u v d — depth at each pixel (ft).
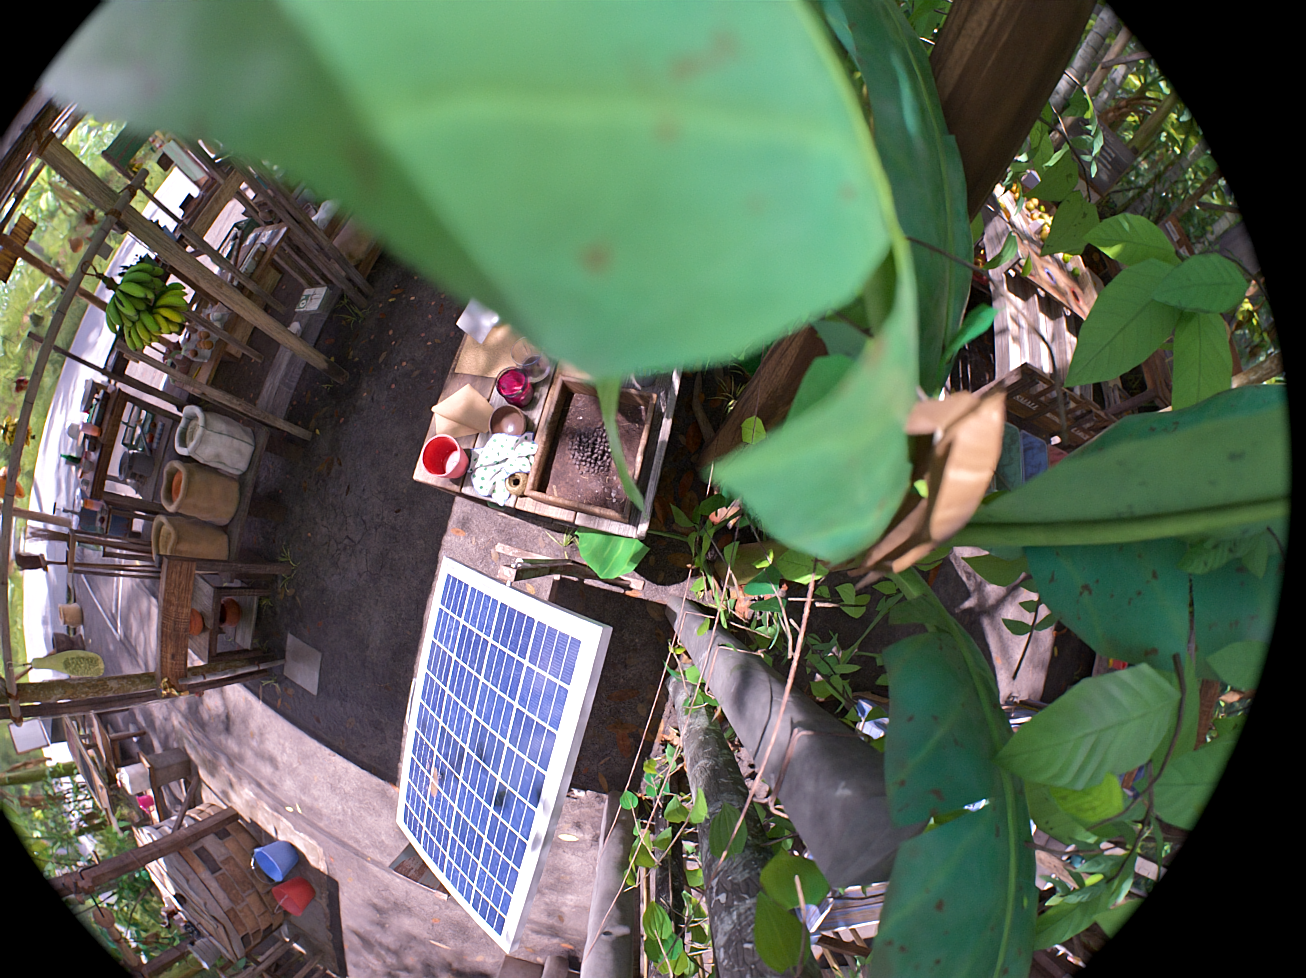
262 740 5.183
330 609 5.700
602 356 0.320
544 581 5.594
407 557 5.802
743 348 0.301
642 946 3.947
